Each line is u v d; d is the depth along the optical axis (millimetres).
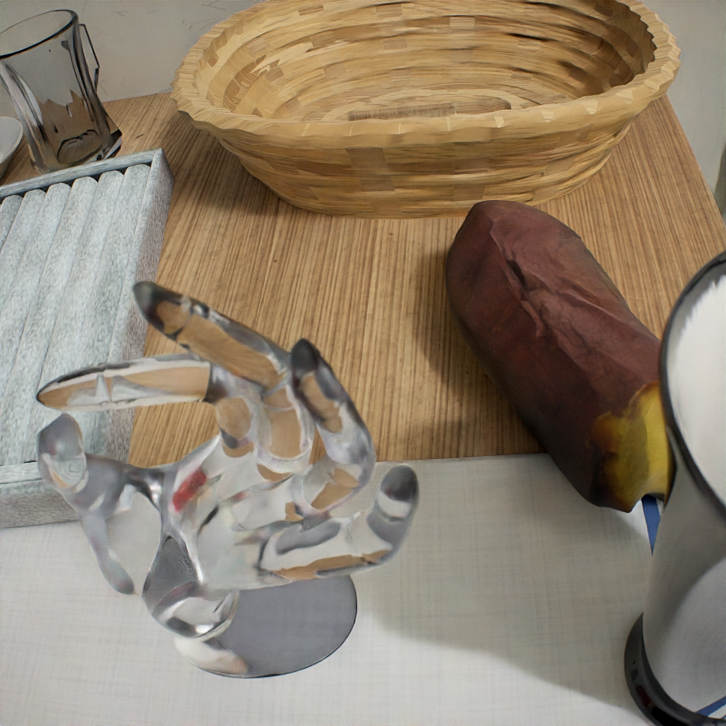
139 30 503
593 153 360
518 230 285
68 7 487
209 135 481
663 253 352
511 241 282
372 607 253
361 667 239
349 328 345
